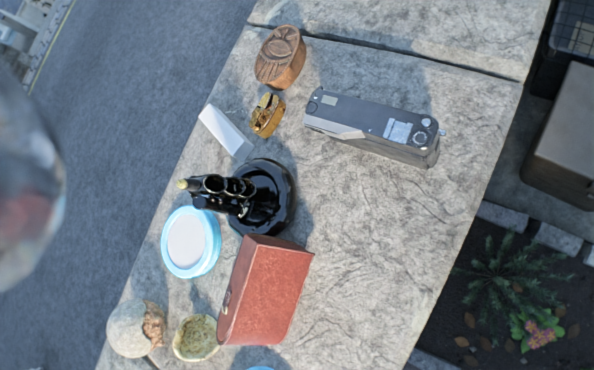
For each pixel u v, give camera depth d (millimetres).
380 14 390
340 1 421
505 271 959
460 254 1035
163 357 417
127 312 374
